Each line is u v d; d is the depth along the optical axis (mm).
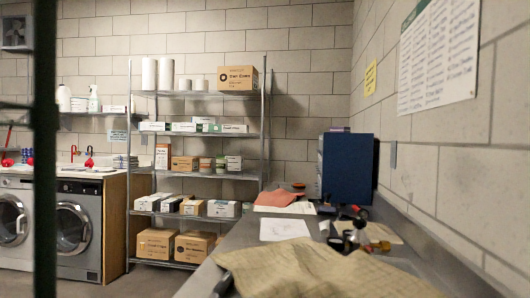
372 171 1437
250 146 2522
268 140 2457
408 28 959
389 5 1224
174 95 2477
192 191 2638
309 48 2402
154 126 2276
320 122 2401
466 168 586
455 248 618
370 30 1608
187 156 2457
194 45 2595
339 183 1339
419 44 856
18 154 3002
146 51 2688
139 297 1985
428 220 759
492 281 469
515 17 460
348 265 604
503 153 477
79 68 2832
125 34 2725
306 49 2407
